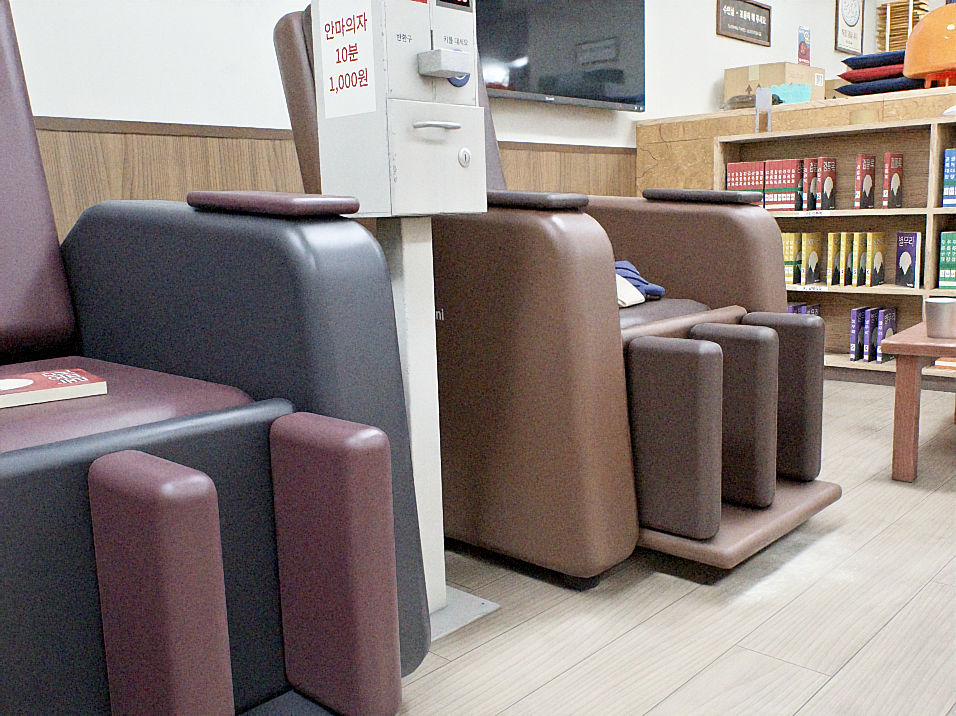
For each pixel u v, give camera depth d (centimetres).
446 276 153.7
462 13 127.6
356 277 106.0
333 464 90.4
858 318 310.2
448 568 159.4
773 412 156.7
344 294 104.6
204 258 115.3
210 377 118.3
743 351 156.0
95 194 213.6
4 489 79.8
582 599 145.0
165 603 76.1
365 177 123.6
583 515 140.7
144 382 109.6
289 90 200.1
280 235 104.3
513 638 132.5
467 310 151.4
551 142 336.3
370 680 92.8
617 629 134.3
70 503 84.2
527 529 148.8
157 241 123.0
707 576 152.4
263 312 107.8
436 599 140.5
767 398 155.3
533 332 142.1
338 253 105.1
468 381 153.6
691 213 189.4
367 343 107.0
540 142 331.6
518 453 147.9
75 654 85.7
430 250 133.2
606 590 148.1
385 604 92.9
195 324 119.1
